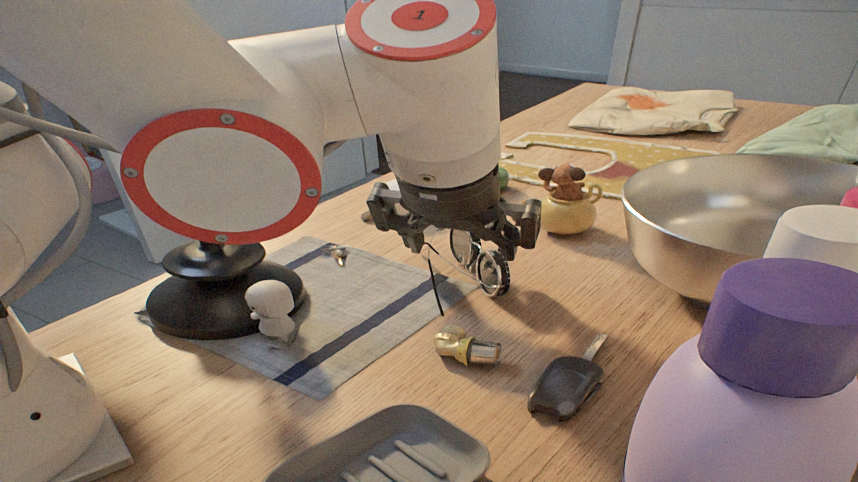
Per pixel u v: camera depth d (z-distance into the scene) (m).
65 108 0.284
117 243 2.439
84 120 0.287
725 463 0.195
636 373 0.517
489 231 0.564
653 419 0.216
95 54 0.261
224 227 0.310
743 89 1.902
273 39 0.383
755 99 1.902
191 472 0.440
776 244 0.290
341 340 0.560
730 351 0.195
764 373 0.191
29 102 0.444
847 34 1.712
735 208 0.674
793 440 0.191
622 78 2.046
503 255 0.592
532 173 0.867
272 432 0.469
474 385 0.508
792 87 1.838
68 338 0.575
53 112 2.937
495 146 0.459
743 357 0.192
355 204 0.804
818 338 0.177
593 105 1.069
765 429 0.193
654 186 0.641
